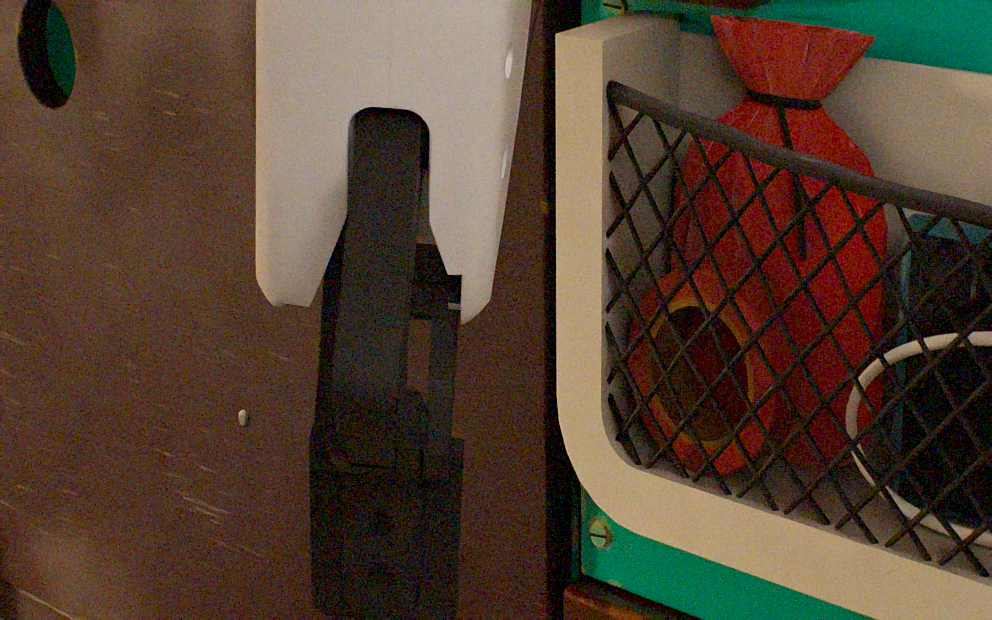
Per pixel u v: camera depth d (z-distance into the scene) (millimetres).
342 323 294
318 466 336
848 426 472
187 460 706
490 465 598
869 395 492
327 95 306
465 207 316
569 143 501
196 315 684
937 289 428
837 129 483
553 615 597
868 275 481
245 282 661
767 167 494
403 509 343
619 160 502
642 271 521
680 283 486
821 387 497
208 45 647
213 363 683
